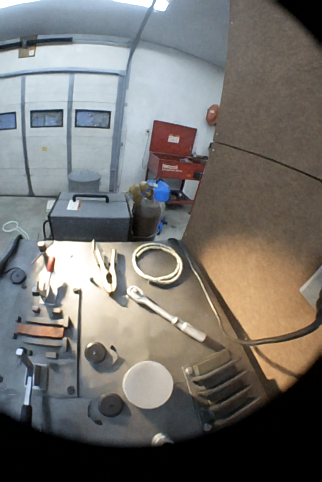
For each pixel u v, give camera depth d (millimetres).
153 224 907
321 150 157
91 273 459
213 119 2136
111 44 1586
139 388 154
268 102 261
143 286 437
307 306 151
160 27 1221
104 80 1816
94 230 793
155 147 2441
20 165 2179
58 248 532
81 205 836
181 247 595
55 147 2168
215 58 1649
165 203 1884
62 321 289
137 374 178
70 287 393
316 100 142
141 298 380
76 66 1680
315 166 174
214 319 332
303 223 202
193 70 1899
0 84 1499
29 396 113
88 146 2257
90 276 448
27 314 288
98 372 209
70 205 821
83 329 297
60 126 2027
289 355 138
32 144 2067
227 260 424
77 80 1752
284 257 236
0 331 228
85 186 1891
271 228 283
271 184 287
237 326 317
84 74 1726
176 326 322
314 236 174
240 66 314
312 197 184
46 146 2131
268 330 219
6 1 510
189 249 659
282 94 216
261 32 197
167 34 1349
